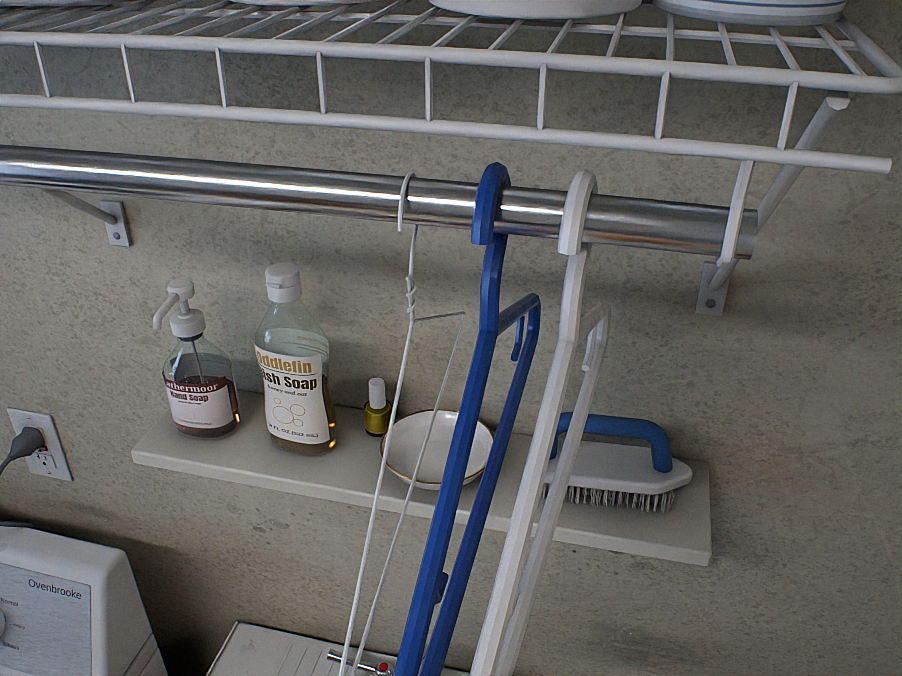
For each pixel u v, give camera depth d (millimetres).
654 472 717
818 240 646
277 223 766
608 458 734
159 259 825
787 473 774
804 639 888
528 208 390
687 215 374
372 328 805
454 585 447
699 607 900
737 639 913
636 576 898
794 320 688
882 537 787
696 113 618
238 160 740
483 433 792
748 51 585
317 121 372
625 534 703
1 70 751
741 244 370
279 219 763
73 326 908
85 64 725
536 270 725
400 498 743
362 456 794
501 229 399
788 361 711
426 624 352
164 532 1072
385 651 1091
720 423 763
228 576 1089
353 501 756
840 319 677
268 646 1073
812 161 326
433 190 400
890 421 717
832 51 570
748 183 346
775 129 609
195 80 707
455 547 945
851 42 386
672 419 774
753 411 747
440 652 410
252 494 985
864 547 799
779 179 413
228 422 810
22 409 1011
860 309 668
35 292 895
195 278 827
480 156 681
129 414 964
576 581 926
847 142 601
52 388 975
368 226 744
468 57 341
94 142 769
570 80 628
